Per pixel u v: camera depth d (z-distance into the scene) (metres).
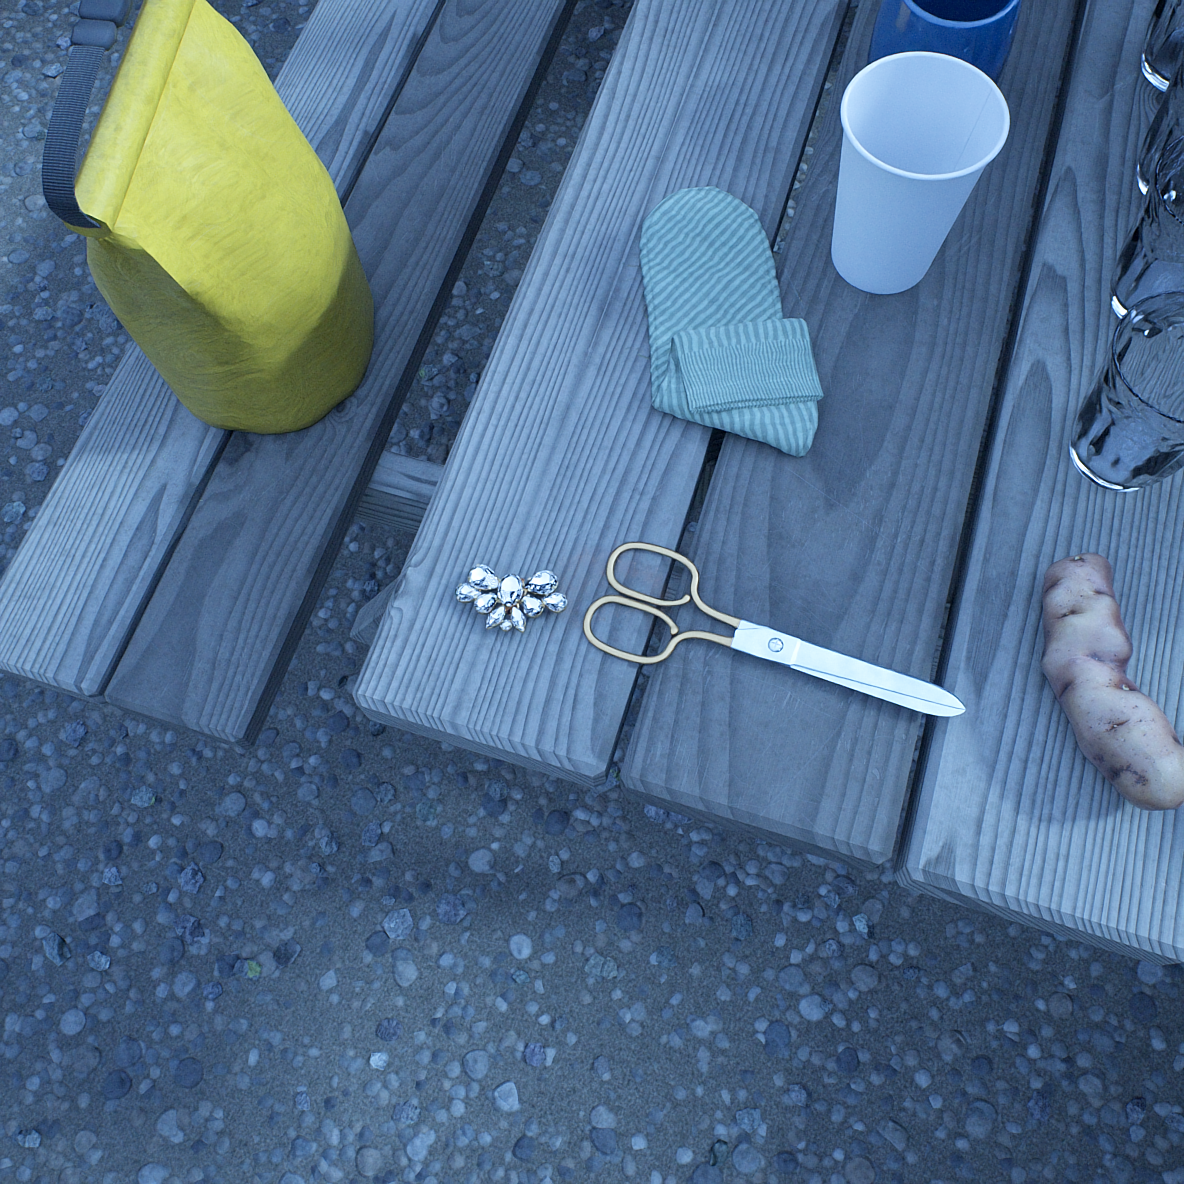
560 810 1.296
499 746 0.571
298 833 1.293
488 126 1.093
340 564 1.419
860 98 0.595
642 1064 1.193
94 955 1.245
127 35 1.767
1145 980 1.212
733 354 0.627
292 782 1.316
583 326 0.659
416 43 1.143
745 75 0.728
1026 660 0.576
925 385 0.639
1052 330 0.650
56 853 1.292
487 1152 1.165
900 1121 1.167
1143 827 0.544
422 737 1.332
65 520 0.944
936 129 0.620
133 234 0.707
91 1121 1.186
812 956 1.230
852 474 0.619
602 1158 1.161
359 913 1.258
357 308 0.930
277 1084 1.195
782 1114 1.172
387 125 1.097
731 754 0.562
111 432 0.975
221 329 0.813
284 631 0.905
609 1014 1.213
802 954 1.231
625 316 0.661
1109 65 0.724
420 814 1.294
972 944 1.230
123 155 0.699
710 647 0.583
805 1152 1.158
